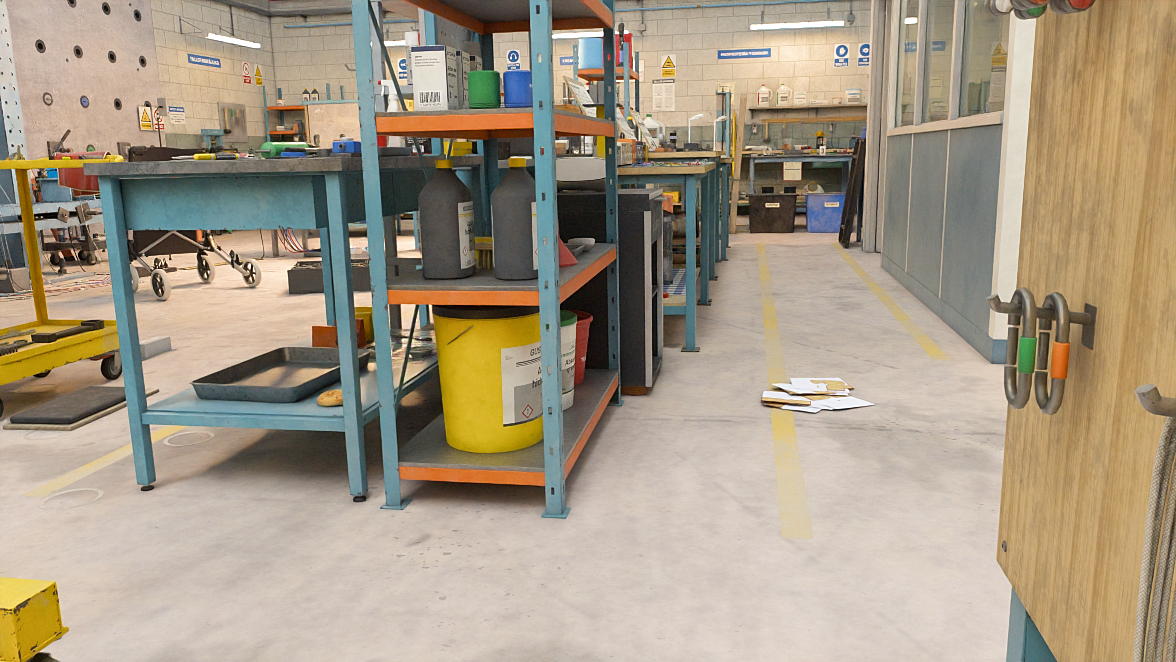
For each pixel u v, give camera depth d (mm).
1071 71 739
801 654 1519
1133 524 609
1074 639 715
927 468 2387
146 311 5182
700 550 1924
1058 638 751
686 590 1750
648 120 6778
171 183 2201
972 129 3876
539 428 2292
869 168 7270
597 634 1596
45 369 3161
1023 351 681
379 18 3229
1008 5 740
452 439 2264
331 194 2083
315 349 2796
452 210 2130
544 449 2093
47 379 3584
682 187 11469
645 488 2286
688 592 1742
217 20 11434
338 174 2071
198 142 11075
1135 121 615
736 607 1680
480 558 1908
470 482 2354
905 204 5501
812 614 1649
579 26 2851
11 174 6286
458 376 2193
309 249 8522
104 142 9460
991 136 3570
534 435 2273
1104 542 658
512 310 2148
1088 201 698
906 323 4361
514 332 2165
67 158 3289
